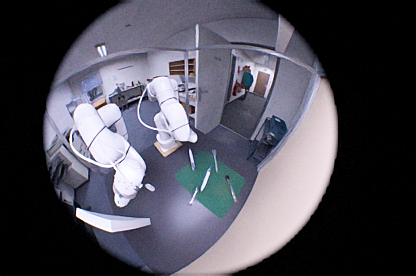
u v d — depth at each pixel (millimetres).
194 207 357
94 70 1724
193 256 136
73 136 814
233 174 491
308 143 118
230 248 108
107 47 1005
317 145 73
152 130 2154
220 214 313
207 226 271
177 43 1757
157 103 3563
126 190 150
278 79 810
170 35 1609
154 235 217
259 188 318
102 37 508
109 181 405
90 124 123
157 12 500
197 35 633
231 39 951
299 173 114
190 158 558
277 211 106
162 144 606
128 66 2857
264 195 234
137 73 3402
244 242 98
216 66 1109
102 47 840
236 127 2224
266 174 344
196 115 1409
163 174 507
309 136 120
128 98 3750
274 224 77
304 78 422
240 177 468
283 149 293
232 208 331
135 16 429
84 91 1756
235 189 413
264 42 610
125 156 201
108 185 380
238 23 633
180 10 536
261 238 69
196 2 346
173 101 336
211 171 520
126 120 2599
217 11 510
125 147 219
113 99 3146
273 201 156
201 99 1283
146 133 2065
